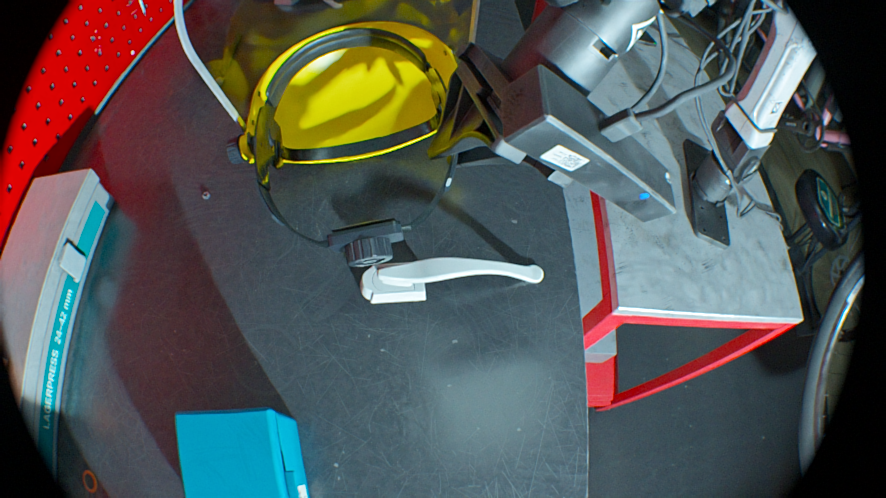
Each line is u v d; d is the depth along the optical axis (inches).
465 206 15.55
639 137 20.95
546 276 14.22
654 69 25.46
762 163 72.15
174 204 15.19
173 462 10.10
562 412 11.82
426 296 13.68
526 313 13.50
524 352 12.82
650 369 47.51
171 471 9.91
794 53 8.41
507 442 11.35
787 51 8.74
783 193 67.87
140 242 14.19
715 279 16.44
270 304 13.26
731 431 41.96
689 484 38.72
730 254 17.24
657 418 44.02
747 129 13.14
